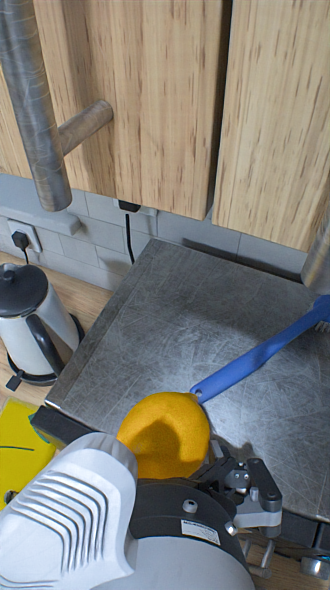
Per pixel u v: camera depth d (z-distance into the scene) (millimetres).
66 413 390
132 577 89
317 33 78
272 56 88
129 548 101
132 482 96
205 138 119
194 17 88
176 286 505
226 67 107
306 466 341
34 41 76
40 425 381
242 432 370
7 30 70
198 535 112
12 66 78
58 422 383
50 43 112
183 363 428
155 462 240
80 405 395
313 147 104
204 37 92
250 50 89
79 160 153
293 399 392
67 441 369
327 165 106
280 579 459
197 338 450
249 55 91
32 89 84
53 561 92
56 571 92
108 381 414
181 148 127
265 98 99
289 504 317
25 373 685
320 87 89
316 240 85
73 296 842
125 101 120
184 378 415
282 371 416
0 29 70
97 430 379
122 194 158
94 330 461
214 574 93
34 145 97
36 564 91
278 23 80
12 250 919
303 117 98
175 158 131
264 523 167
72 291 852
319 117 95
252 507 173
